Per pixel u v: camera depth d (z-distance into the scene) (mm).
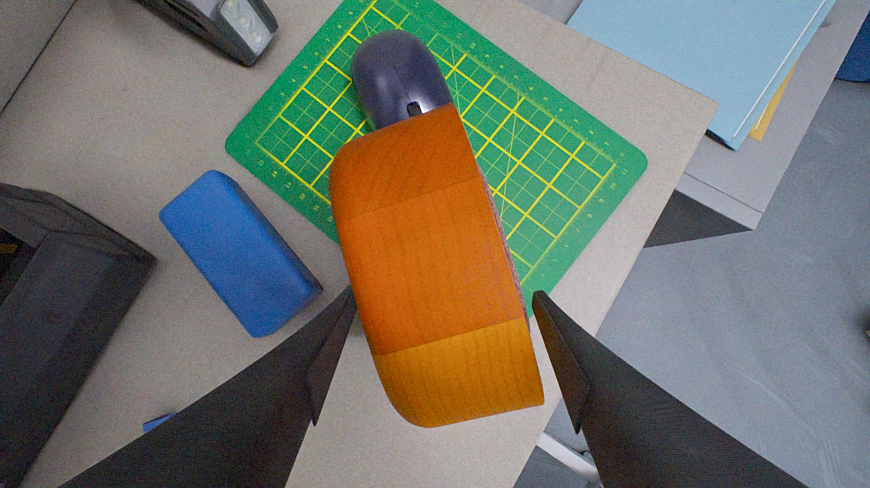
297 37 271
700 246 1107
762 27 419
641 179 252
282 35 271
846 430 1047
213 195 231
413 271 123
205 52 272
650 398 86
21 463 236
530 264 247
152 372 254
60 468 250
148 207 264
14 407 213
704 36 421
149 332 256
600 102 258
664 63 420
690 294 1096
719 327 1085
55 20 274
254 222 230
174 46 274
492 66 260
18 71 270
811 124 1125
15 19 255
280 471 79
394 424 244
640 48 423
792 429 1053
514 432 241
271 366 94
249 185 262
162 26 276
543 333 130
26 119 273
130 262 232
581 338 111
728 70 417
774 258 1095
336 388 248
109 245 229
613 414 83
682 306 1094
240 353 252
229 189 233
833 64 425
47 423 239
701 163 421
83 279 214
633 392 88
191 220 230
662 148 253
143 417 251
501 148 255
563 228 248
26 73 275
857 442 1043
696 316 1090
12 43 259
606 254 249
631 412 82
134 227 263
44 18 268
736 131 411
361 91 233
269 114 263
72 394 246
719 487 64
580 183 251
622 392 88
